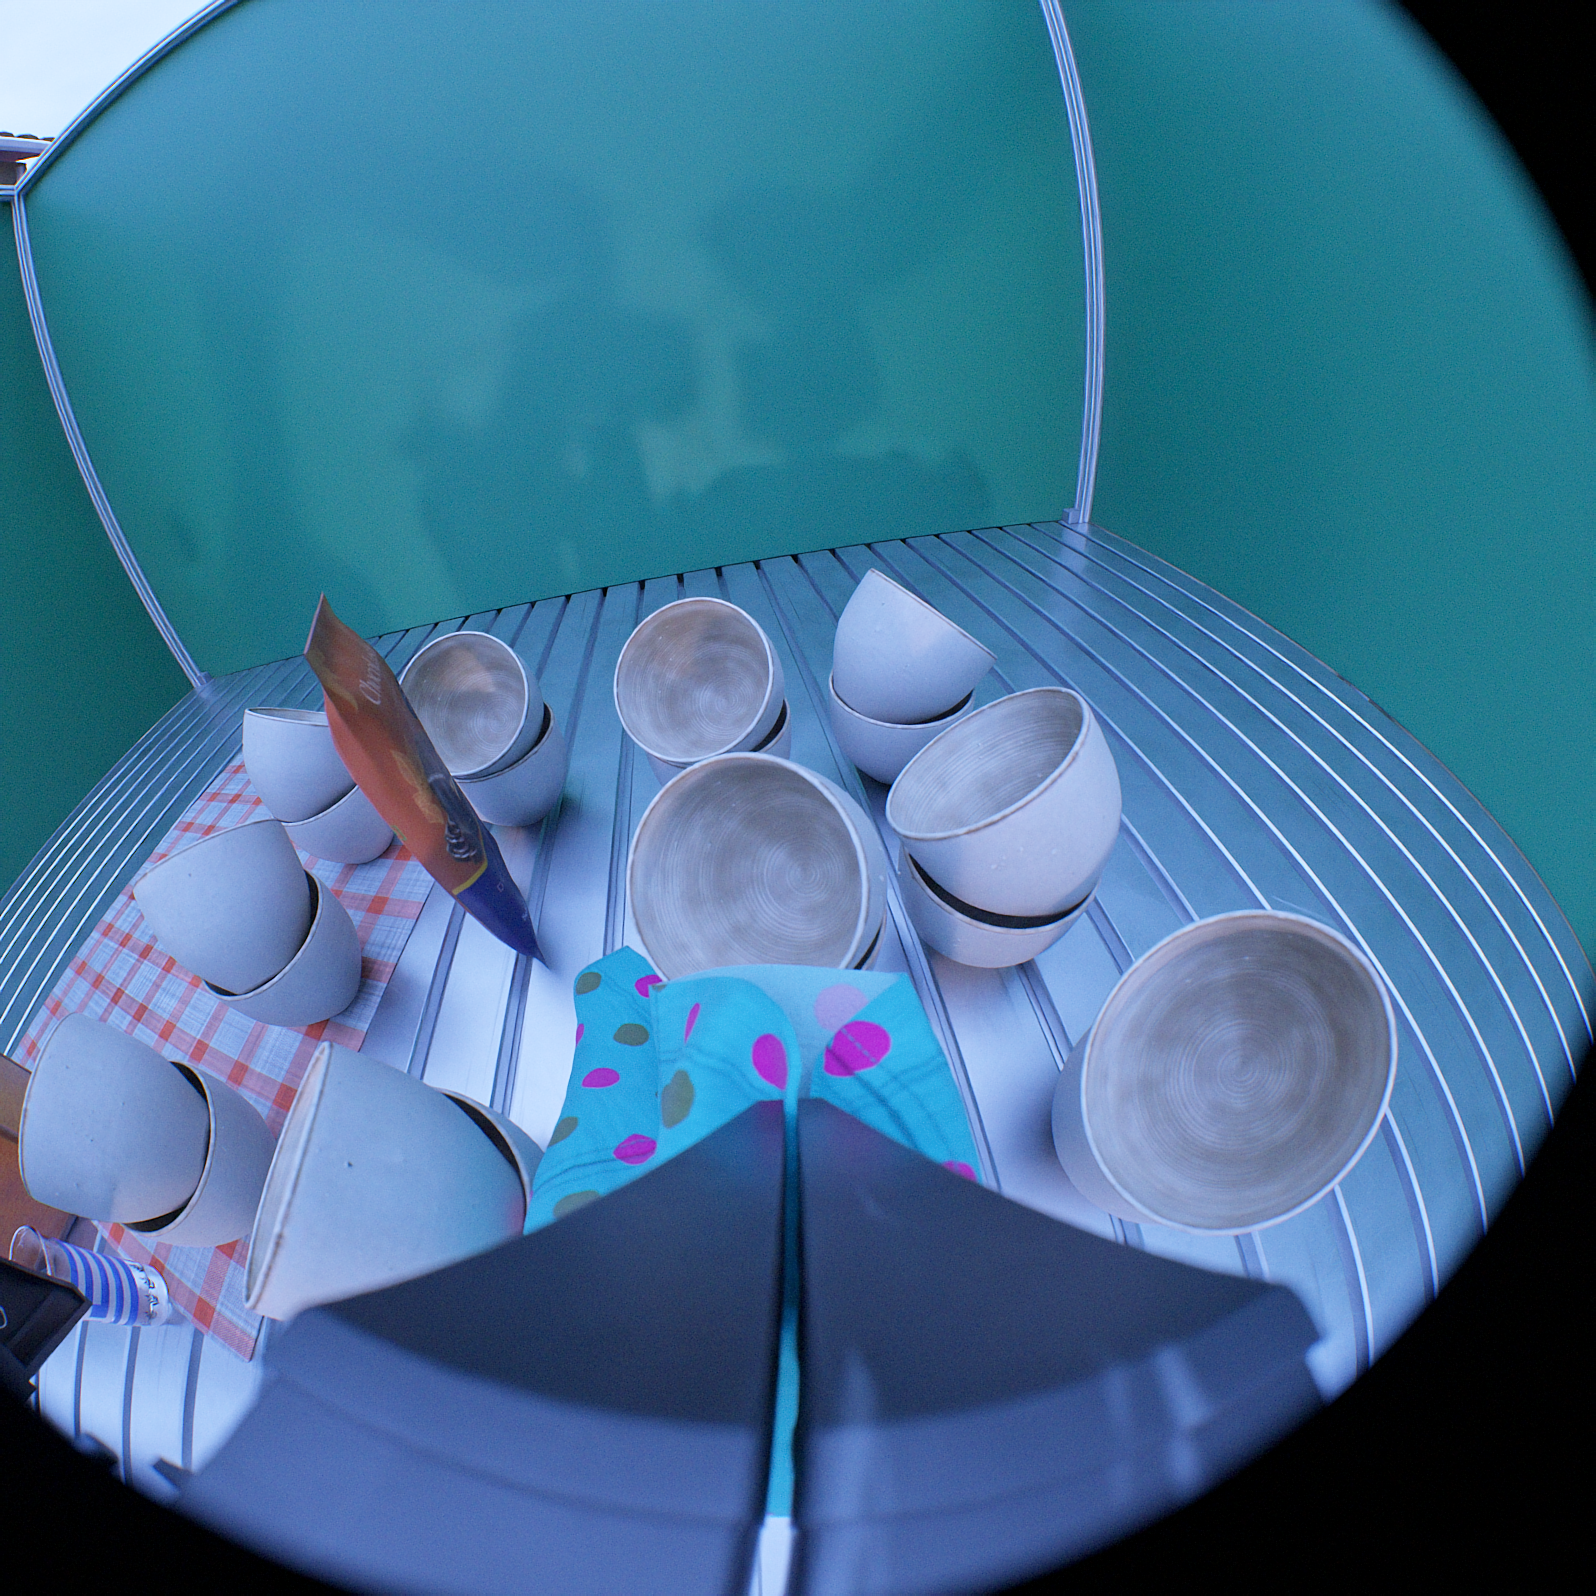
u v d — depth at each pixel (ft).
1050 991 0.555
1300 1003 0.225
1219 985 0.308
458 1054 0.644
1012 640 1.280
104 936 0.842
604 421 1.750
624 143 1.198
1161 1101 0.287
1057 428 1.719
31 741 1.261
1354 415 0.573
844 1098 0.270
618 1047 0.561
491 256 1.396
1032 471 1.830
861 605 0.805
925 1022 0.306
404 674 0.893
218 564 1.959
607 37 0.957
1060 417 1.692
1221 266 0.801
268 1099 0.552
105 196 0.900
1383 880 0.387
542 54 0.981
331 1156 0.229
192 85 0.741
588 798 1.102
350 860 0.947
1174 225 0.887
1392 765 0.525
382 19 0.797
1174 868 0.628
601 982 0.690
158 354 1.385
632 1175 0.327
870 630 0.776
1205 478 1.190
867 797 0.955
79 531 1.567
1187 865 0.622
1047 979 0.571
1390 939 0.311
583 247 1.402
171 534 1.848
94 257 1.047
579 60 1.006
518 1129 0.423
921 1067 0.272
